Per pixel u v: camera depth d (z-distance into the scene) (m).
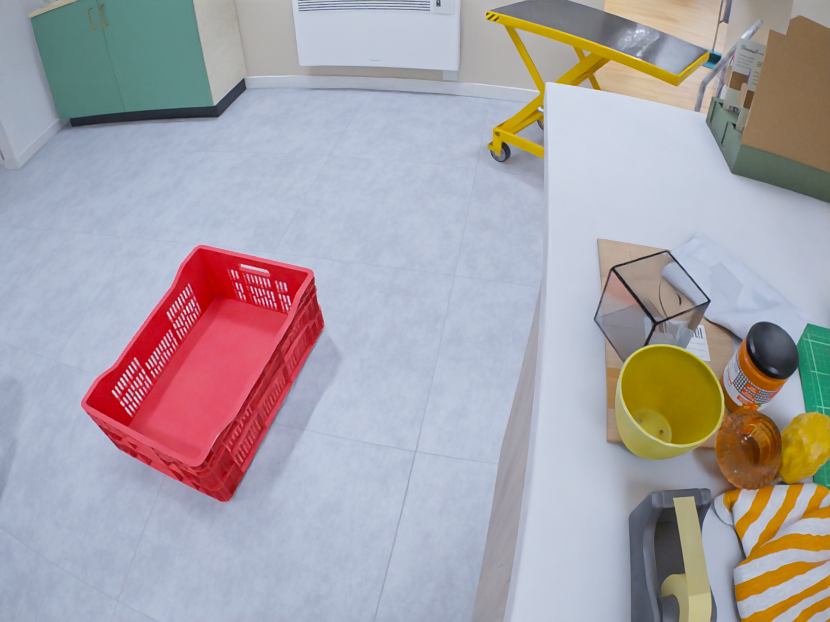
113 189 2.087
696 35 3.578
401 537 1.105
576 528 0.392
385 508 1.154
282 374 1.337
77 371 1.419
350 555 1.077
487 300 1.570
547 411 0.470
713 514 0.383
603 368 0.499
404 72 2.459
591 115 0.847
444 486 1.187
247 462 1.219
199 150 2.240
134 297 1.625
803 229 0.646
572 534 0.389
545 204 0.717
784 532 0.334
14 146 2.296
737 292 0.543
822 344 0.494
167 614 0.953
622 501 0.404
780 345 0.401
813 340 0.500
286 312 1.529
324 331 1.509
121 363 1.219
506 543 0.652
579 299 0.560
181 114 2.480
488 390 1.362
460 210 1.857
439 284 1.619
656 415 0.449
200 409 1.320
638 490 0.410
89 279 1.697
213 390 1.361
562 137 0.791
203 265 1.496
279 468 1.225
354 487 1.191
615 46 1.411
